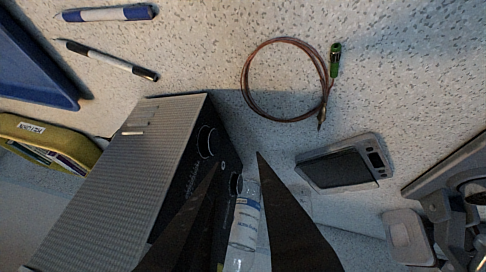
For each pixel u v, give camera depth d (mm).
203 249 90
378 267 473
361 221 445
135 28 188
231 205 288
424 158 235
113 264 133
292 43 161
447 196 246
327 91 190
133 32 192
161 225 149
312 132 246
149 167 179
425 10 127
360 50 156
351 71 171
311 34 155
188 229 75
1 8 201
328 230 518
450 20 128
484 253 200
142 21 181
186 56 200
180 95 250
